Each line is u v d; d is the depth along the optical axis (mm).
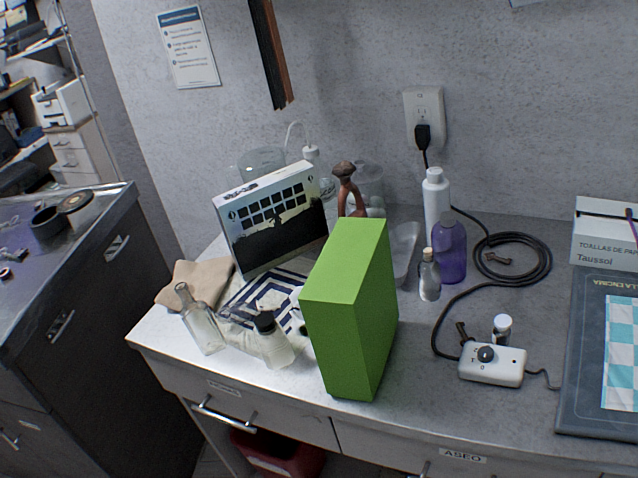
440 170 836
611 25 660
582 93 760
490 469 629
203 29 1038
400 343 752
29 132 3047
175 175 1390
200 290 952
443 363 700
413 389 673
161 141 1330
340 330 585
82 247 1036
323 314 577
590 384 581
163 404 1329
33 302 869
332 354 620
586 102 765
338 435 751
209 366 785
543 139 851
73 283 1016
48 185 3439
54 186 3372
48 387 895
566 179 874
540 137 851
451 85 876
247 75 1068
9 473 1429
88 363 1037
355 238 653
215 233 1467
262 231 921
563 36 717
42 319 889
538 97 808
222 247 1074
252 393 790
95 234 1084
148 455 1217
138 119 1318
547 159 870
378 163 1059
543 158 873
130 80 1239
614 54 687
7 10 2606
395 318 759
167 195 1464
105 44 1198
